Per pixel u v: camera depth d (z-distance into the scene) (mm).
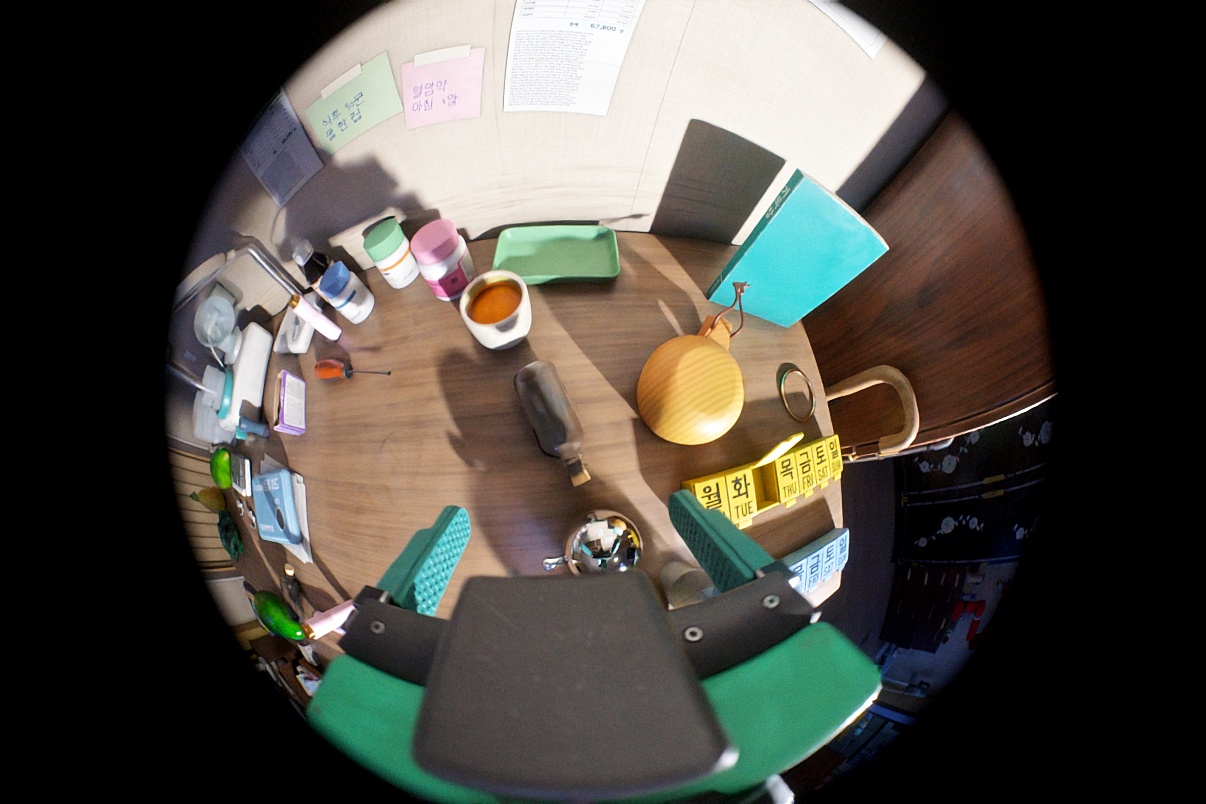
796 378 288
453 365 228
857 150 123
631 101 138
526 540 197
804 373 293
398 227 185
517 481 211
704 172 222
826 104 86
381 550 163
